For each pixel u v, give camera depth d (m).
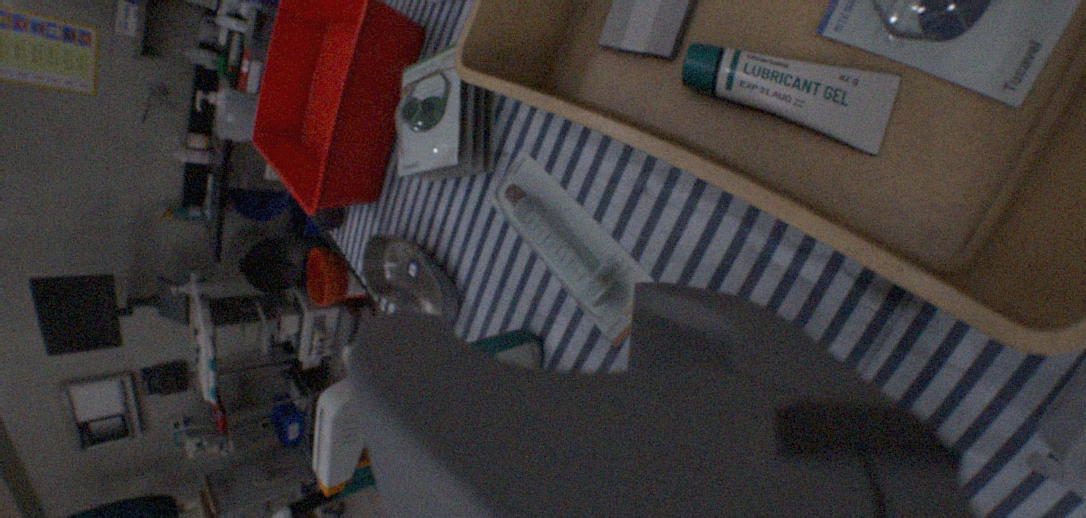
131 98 1.311
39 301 1.156
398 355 0.072
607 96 0.333
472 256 0.444
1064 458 0.130
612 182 0.338
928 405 0.197
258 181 1.525
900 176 0.204
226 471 2.220
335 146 0.462
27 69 1.003
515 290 0.407
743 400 0.054
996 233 0.167
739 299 0.099
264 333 1.798
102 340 1.418
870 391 0.052
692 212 0.297
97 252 1.442
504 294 0.417
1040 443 0.158
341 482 0.240
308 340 1.997
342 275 1.822
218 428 2.080
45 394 1.450
